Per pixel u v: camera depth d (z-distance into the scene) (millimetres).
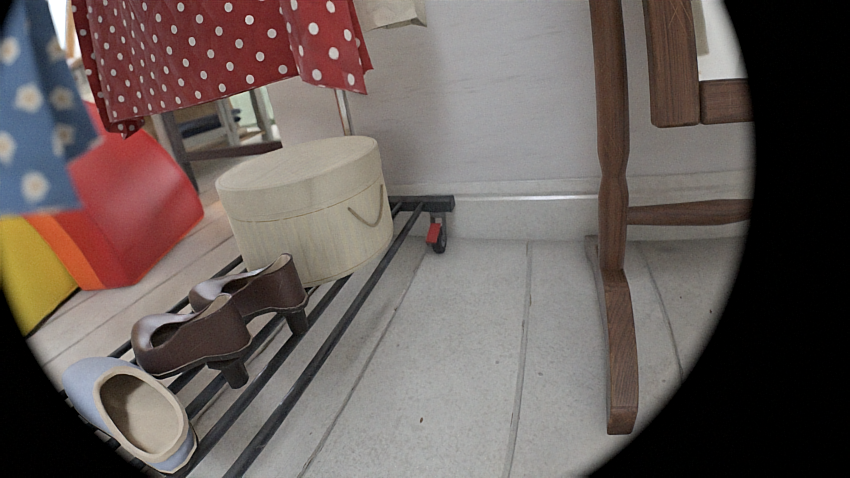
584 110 594
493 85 651
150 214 987
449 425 368
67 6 3174
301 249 487
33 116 98
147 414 304
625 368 325
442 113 714
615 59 349
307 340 558
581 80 581
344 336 551
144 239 924
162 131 1805
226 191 493
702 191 527
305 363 509
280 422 301
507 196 696
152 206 1009
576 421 329
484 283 603
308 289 511
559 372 398
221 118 2116
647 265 536
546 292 543
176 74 396
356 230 512
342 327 412
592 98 582
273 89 889
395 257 750
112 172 933
